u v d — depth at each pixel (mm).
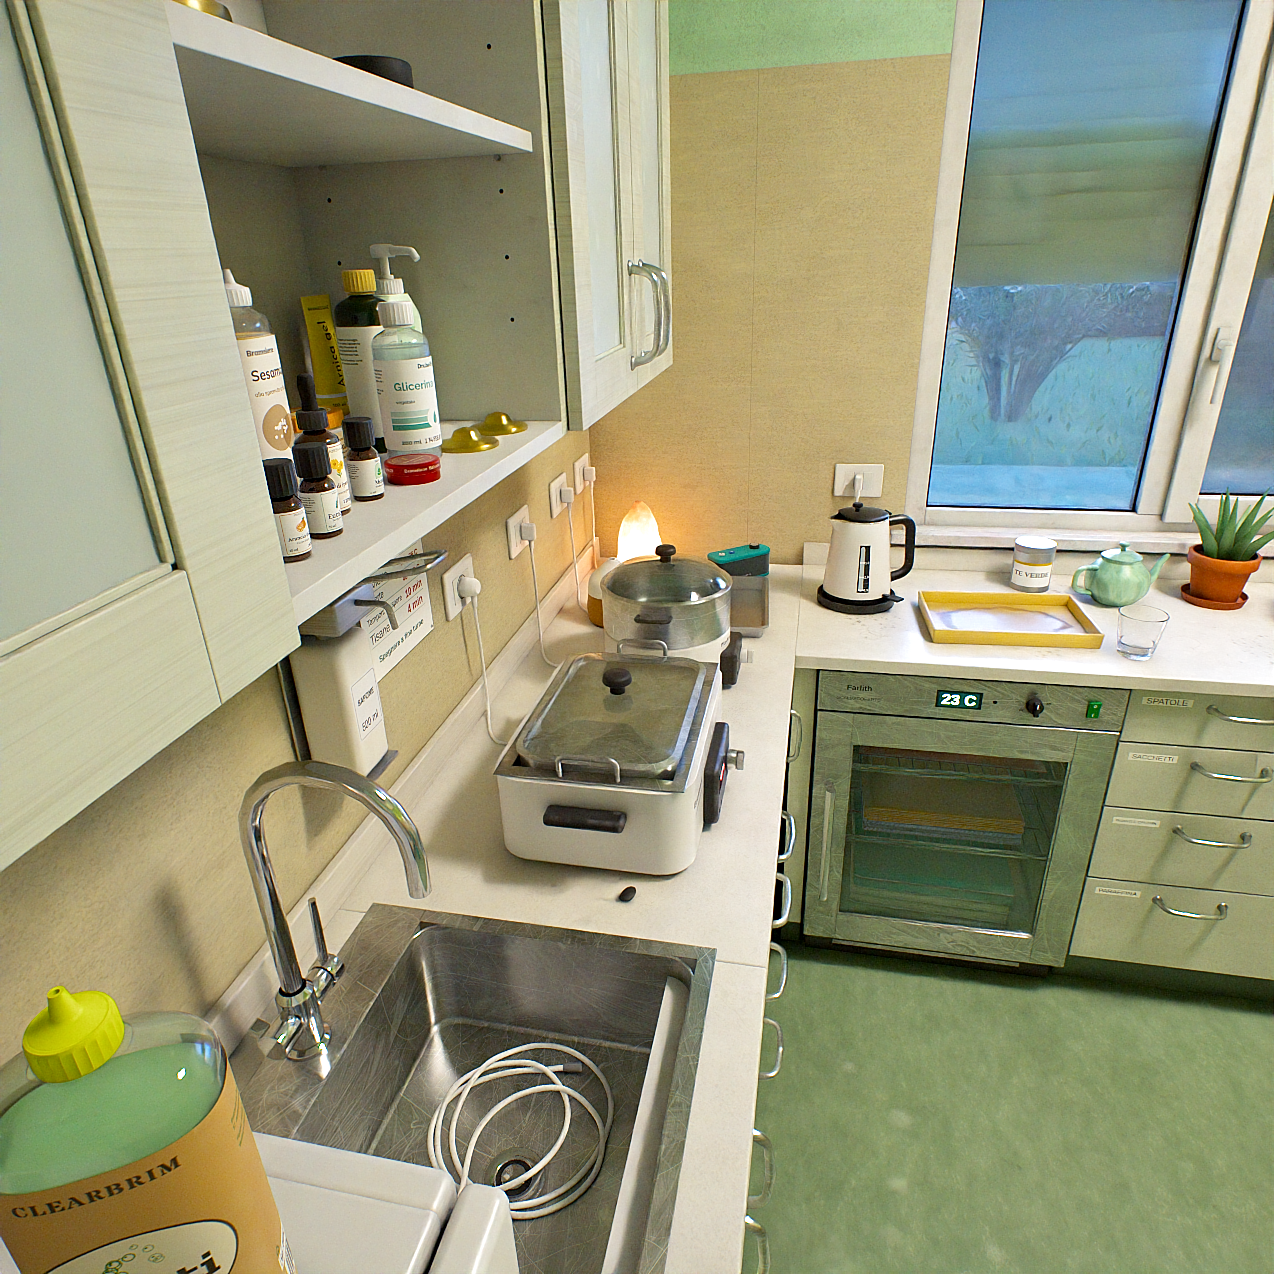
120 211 335
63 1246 281
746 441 2198
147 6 343
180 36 402
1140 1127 1722
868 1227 1565
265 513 435
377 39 865
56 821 323
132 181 340
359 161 901
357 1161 441
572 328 962
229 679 415
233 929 947
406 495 701
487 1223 413
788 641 1845
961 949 2013
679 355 2145
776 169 1931
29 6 297
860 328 2030
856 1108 1781
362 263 962
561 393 981
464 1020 1158
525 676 1735
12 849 306
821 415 2132
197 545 388
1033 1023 1958
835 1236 1553
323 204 944
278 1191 428
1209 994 2015
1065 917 1915
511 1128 1014
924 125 1838
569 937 1067
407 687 1326
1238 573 1870
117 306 337
